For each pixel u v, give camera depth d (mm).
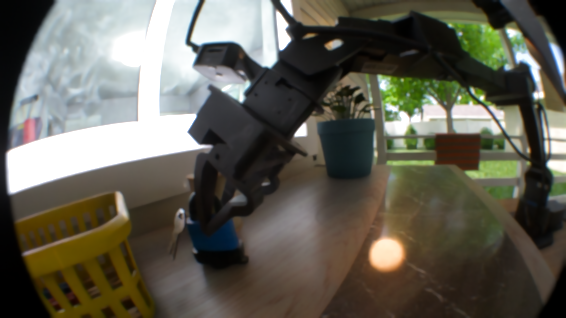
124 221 63
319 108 129
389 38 86
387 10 1231
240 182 105
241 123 67
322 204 302
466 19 960
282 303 105
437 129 9194
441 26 77
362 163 435
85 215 116
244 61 138
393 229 183
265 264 156
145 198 216
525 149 608
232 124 67
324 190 379
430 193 257
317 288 119
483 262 72
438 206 204
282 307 101
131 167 197
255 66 139
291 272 142
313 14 725
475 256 85
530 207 112
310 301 105
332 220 239
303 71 109
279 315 93
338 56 106
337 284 120
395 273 113
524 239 51
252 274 141
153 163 232
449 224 152
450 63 91
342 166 444
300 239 200
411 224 182
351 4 1332
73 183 102
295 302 105
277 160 121
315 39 107
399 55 106
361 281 116
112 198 117
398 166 506
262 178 108
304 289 119
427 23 79
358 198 306
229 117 67
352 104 1147
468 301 50
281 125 126
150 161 227
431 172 380
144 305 59
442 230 147
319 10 794
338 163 448
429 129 9557
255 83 127
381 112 1594
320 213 267
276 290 120
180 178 276
